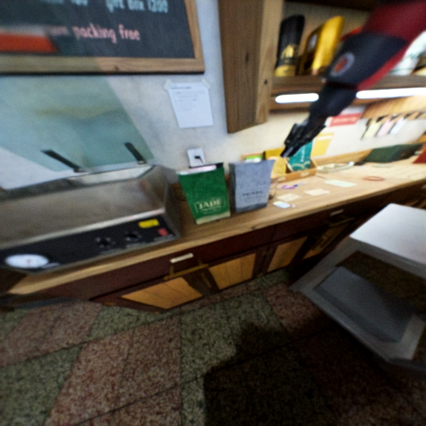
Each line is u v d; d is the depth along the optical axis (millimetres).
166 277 345
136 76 370
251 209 441
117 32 309
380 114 630
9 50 160
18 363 663
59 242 224
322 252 895
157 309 631
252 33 272
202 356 609
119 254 312
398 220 396
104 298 391
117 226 238
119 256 306
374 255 334
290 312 724
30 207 175
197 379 550
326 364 546
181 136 505
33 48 163
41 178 462
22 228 190
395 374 504
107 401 526
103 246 245
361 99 554
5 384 602
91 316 827
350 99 225
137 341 687
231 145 589
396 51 173
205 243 356
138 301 507
